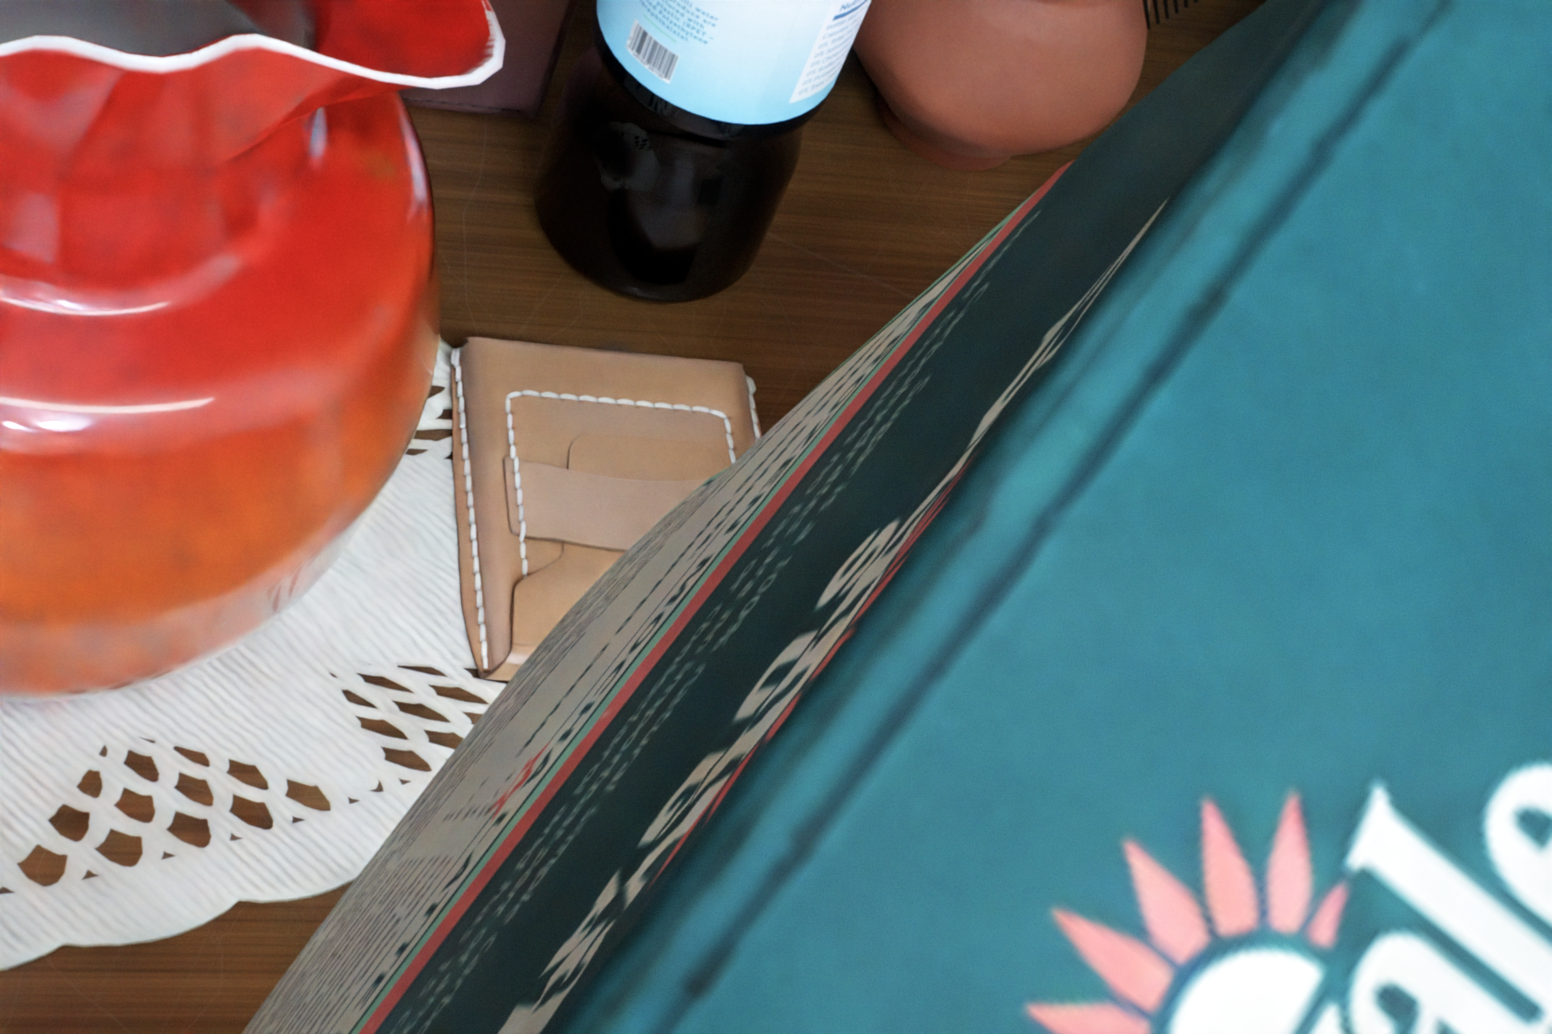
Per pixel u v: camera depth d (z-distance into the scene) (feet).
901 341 0.578
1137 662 0.346
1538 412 0.358
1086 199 0.491
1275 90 0.361
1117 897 0.343
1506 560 0.355
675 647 0.532
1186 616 0.348
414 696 2.625
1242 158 0.359
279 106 2.143
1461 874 0.350
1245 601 0.349
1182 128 0.461
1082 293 0.435
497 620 2.661
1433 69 0.361
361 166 2.351
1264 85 0.363
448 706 2.629
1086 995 0.341
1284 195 0.357
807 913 0.338
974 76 2.999
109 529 2.220
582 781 0.517
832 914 0.338
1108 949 0.342
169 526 2.239
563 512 2.722
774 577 0.495
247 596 2.344
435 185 2.959
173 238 2.185
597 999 0.338
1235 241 0.356
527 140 3.025
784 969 0.337
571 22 2.954
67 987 2.393
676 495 2.768
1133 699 0.345
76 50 2.031
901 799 0.341
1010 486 0.349
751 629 0.480
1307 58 0.361
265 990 2.438
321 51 2.222
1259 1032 0.344
